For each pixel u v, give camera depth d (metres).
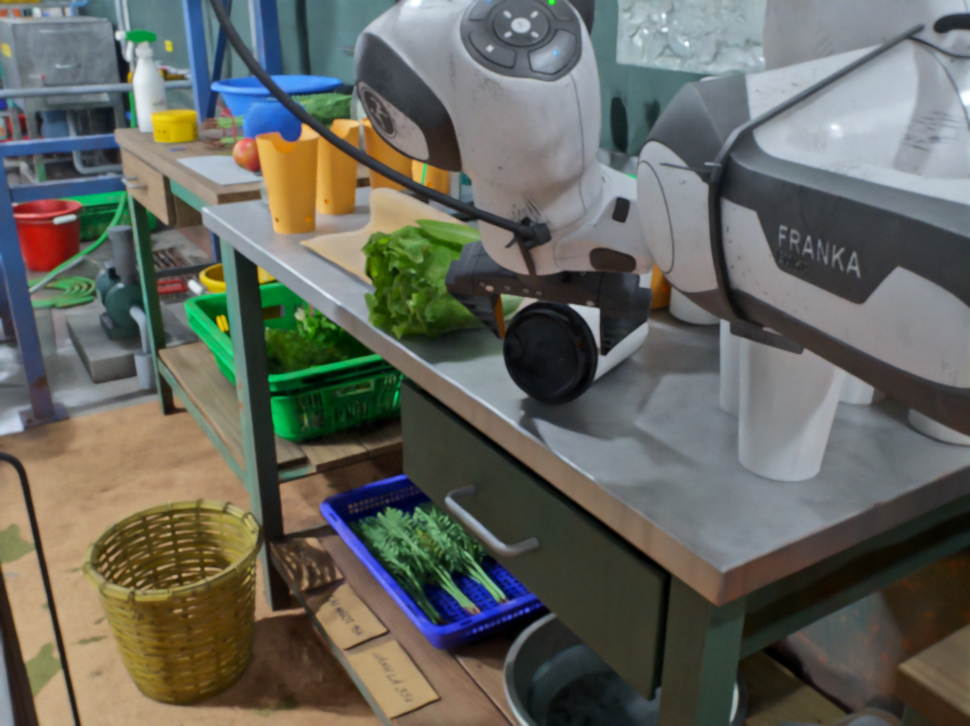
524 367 0.800
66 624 1.734
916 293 0.239
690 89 0.364
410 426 1.015
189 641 1.470
